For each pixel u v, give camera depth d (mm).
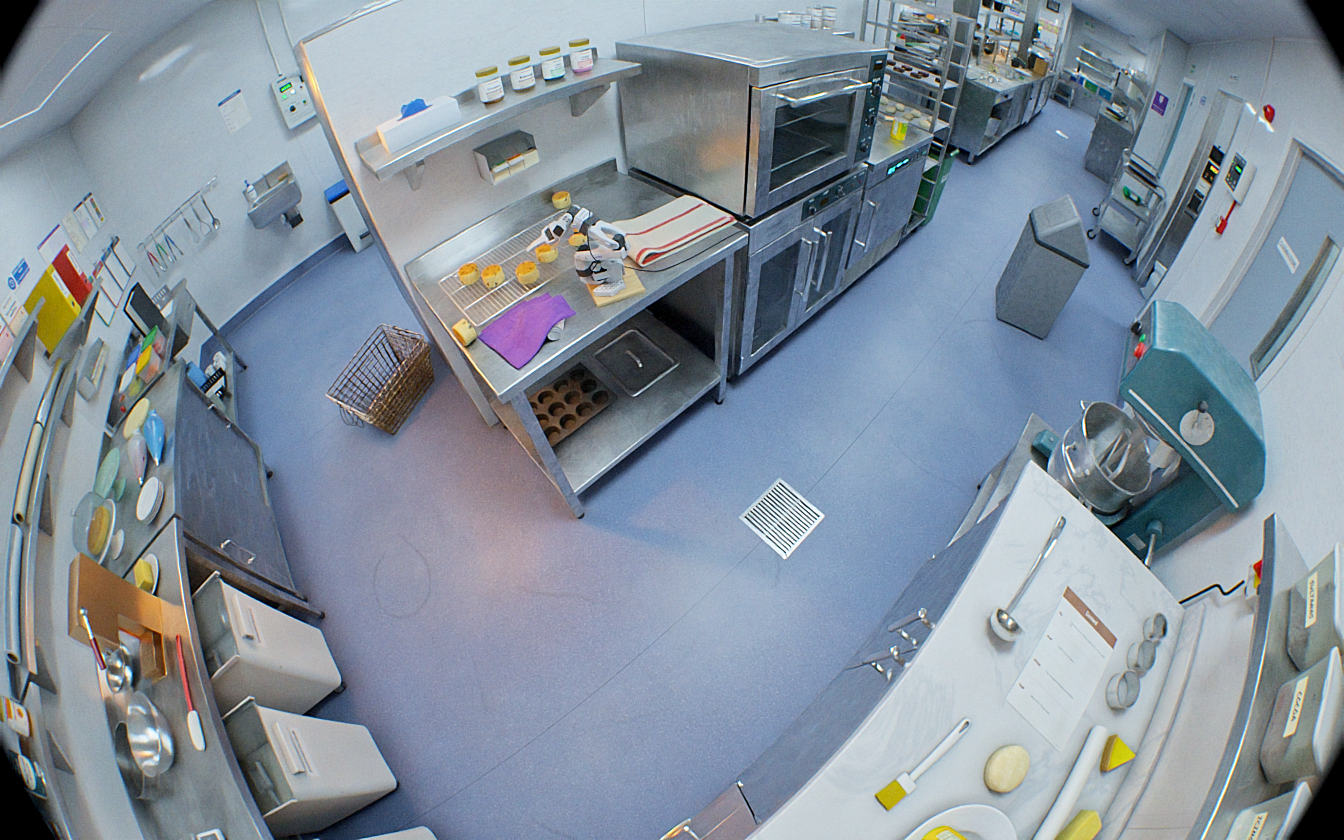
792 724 1214
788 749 990
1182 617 579
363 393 2135
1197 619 516
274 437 2140
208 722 542
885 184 1950
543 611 1617
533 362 1127
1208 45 1046
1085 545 752
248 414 2260
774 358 2275
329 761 877
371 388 2306
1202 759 242
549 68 1107
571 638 1556
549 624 1588
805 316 2179
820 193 1584
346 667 1437
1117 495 874
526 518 1843
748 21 1508
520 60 1027
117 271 1428
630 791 1223
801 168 1523
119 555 758
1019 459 1323
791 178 1416
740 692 1420
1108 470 916
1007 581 741
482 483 1943
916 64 3211
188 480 1093
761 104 1079
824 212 1695
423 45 924
